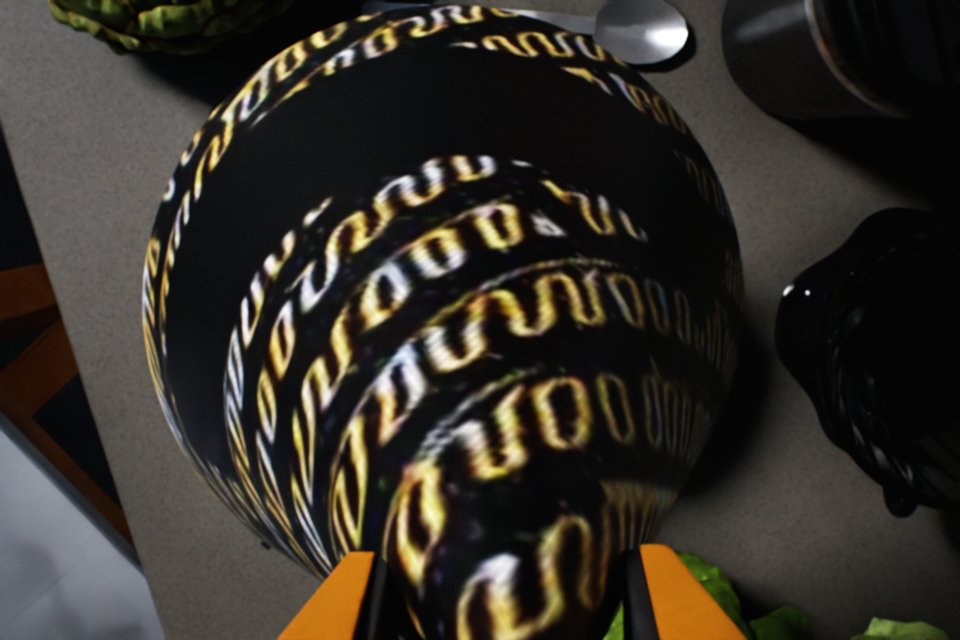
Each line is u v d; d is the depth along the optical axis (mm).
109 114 543
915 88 390
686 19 550
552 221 185
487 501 129
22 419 666
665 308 190
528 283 167
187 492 560
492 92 222
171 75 543
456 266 169
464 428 139
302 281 185
